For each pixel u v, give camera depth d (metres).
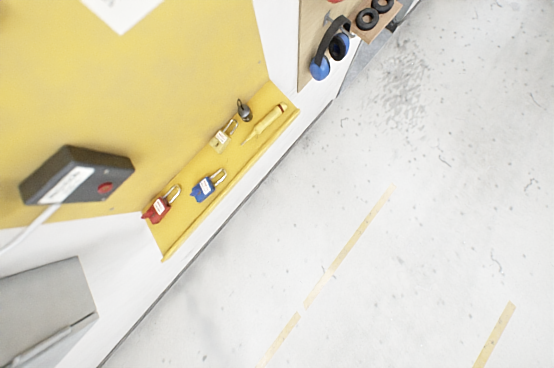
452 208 1.329
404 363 1.125
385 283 1.245
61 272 0.336
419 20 1.799
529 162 1.362
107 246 0.437
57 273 0.331
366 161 1.478
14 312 0.266
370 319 1.199
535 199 1.294
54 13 0.149
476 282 1.199
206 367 1.213
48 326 0.283
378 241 1.317
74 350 0.708
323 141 1.558
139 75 0.229
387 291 1.231
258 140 0.442
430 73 1.634
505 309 1.148
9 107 0.163
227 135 0.453
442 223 1.309
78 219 0.300
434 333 1.150
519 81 1.537
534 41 1.622
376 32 0.608
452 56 1.659
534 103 1.476
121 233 0.447
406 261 1.267
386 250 1.297
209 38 0.272
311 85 0.866
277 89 0.476
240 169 0.427
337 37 0.593
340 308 1.231
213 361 1.218
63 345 0.292
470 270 1.219
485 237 1.261
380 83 1.655
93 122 0.223
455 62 1.640
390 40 1.768
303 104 0.973
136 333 1.305
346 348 1.171
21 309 0.273
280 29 0.413
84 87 0.195
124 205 0.365
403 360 1.129
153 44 0.219
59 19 0.152
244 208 1.469
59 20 0.153
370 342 1.168
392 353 1.143
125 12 0.181
